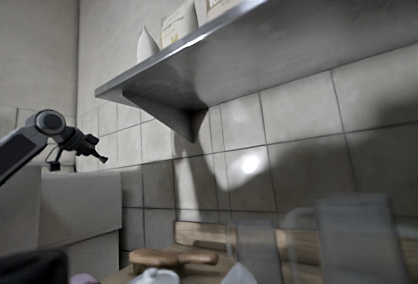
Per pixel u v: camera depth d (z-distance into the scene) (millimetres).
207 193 702
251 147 627
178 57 405
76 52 1442
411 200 416
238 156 649
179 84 526
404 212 420
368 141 465
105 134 1127
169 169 818
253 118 632
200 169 730
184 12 499
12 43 1145
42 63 1253
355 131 481
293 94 570
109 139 1098
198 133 751
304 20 333
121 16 1154
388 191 437
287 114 574
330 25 352
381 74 463
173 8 902
